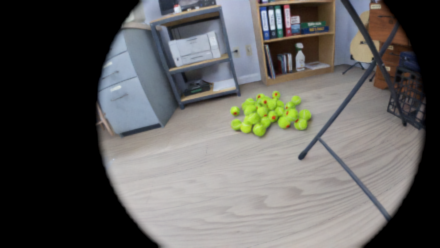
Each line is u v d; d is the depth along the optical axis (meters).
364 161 0.523
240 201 0.468
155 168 0.654
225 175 0.574
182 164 0.659
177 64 1.114
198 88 1.293
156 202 0.488
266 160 0.613
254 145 0.709
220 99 1.348
